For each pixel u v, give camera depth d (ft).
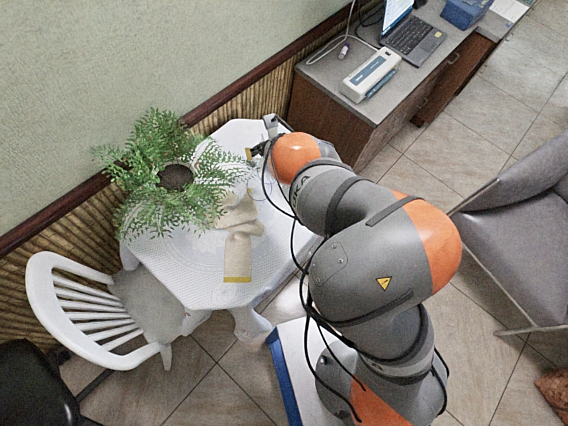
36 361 3.178
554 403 5.322
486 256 5.147
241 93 4.196
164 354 4.245
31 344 3.291
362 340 1.502
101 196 3.431
